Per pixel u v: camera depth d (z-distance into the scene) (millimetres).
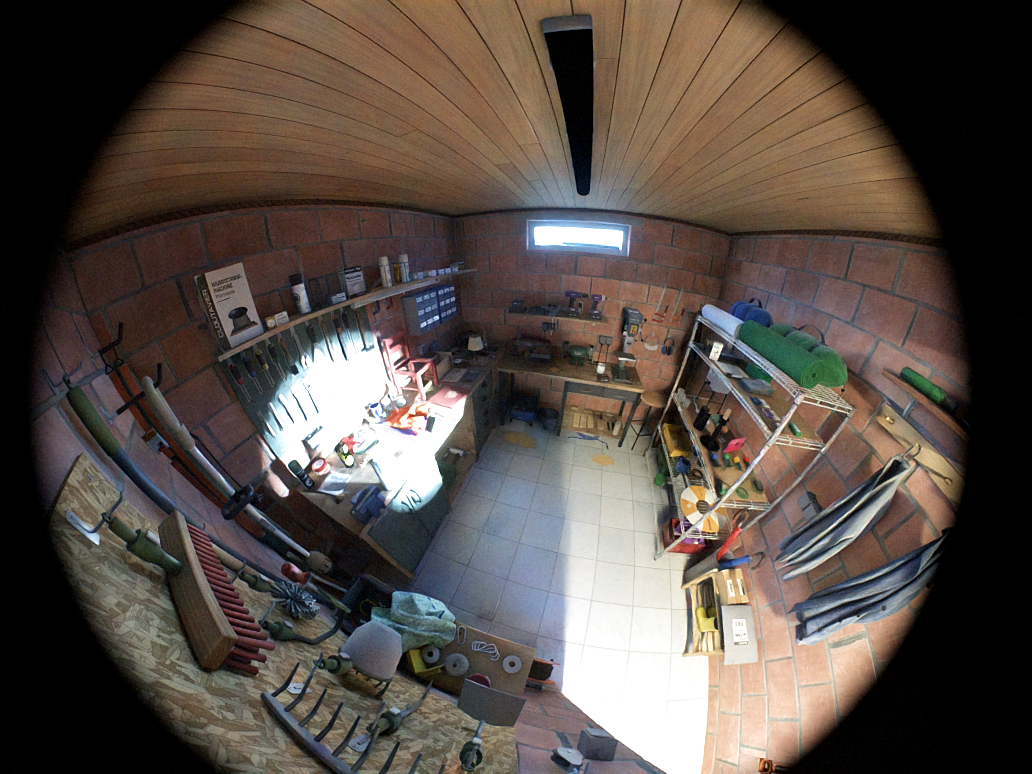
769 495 825
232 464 692
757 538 803
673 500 1671
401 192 1095
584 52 146
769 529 739
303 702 101
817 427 582
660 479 1826
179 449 379
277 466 935
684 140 387
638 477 2063
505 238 2091
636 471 2128
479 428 2261
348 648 254
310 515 1135
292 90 155
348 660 215
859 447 328
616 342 2298
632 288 1951
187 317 446
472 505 1934
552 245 2090
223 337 518
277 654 160
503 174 969
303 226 824
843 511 303
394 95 286
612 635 981
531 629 1086
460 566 1475
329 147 427
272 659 140
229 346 547
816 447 570
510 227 2013
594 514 1790
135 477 134
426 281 1642
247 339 611
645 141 469
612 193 1149
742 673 388
